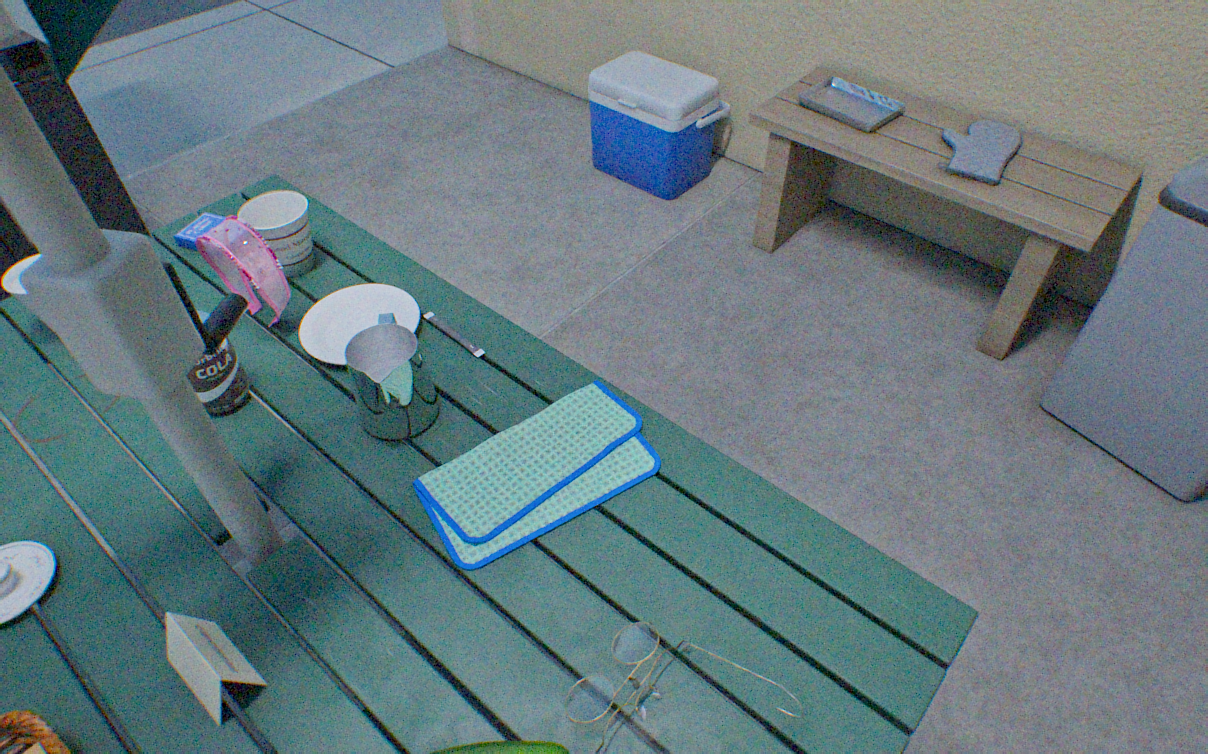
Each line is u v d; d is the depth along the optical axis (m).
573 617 0.715
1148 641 1.457
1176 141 1.794
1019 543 1.609
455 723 0.647
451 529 0.779
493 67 3.226
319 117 2.922
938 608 0.721
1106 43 1.777
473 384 0.926
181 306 0.584
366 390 0.811
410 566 0.753
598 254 2.313
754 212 2.469
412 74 3.181
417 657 0.688
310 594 0.731
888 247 2.337
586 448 0.850
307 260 1.067
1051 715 1.361
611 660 0.686
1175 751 1.320
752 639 0.700
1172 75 1.729
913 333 2.066
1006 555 1.589
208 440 0.655
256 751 0.631
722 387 1.927
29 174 0.461
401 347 0.874
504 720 0.649
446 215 2.459
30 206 0.472
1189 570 1.563
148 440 0.864
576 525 0.786
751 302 2.157
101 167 1.964
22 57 1.834
